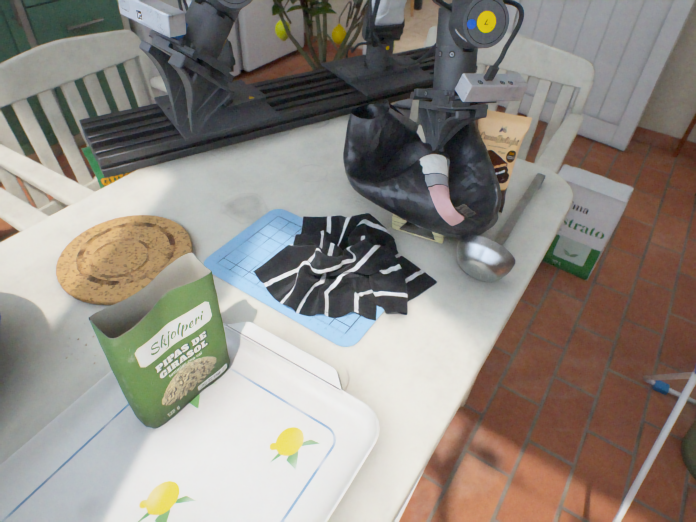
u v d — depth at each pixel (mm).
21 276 701
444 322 667
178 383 523
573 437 1349
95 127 946
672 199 2216
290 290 677
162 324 467
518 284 726
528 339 1595
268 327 650
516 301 708
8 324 637
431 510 1196
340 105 1074
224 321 654
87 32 2123
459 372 609
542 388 1461
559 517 1195
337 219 793
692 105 2383
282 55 3166
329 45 3349
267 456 518
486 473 1267
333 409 561
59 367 593
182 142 926
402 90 1146
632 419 1396
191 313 489
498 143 765
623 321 1669
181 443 525
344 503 490
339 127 1057
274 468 509
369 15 1046
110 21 2188
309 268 693
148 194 855
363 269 686
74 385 575
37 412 549
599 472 1280
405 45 3518
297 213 831
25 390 568
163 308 460
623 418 1398
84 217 803
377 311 674
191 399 558
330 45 3344
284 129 1032
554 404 1423
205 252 752
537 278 1806
